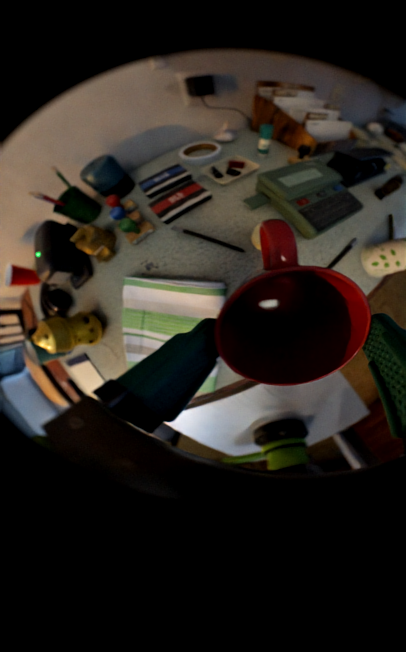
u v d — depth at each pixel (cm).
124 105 8.7
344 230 24.2
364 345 6.3
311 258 23.9
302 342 11.2
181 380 5.2
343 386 28.5
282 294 15.6
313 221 20.4
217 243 24.1
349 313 7.8
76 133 9.0
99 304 24.4
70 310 24.6
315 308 13.6
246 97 16.2
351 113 22.8
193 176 26.6
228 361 7.1
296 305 15.4
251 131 28.6
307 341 10.9
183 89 9.6
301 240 24.3
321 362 7.7
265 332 14.6
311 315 13.8
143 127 17.4
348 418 26.0
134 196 26.7
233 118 24.2
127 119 13.0
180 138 26.0
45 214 20.6
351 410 26.6
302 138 21.7
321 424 26.6
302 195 21.0
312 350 9.4
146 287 21.9
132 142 20.2
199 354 6.9
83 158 16.2
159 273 24.5
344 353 6.8
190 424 28.6
